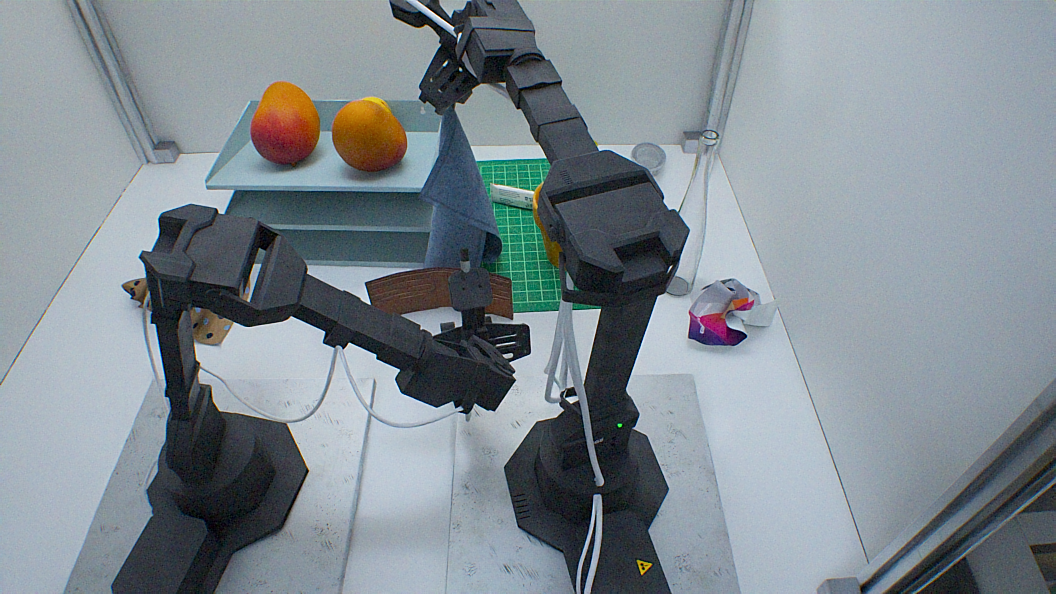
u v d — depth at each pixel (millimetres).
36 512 812
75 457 873
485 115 1364
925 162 659
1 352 964
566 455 736
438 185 948
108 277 1130
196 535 729
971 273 590
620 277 491
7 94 970
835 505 834
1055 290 484
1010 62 524
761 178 1148
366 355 1009
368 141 973
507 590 744
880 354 759
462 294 745
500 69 624
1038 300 503
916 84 668
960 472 605
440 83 756
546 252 1142
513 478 837
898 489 716
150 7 1161
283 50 1241
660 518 807
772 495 845
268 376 979
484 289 751
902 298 710
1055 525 751
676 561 768
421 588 761
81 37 1154
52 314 1066
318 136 1076
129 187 1321
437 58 758
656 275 506
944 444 632
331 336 591
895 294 725
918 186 674
